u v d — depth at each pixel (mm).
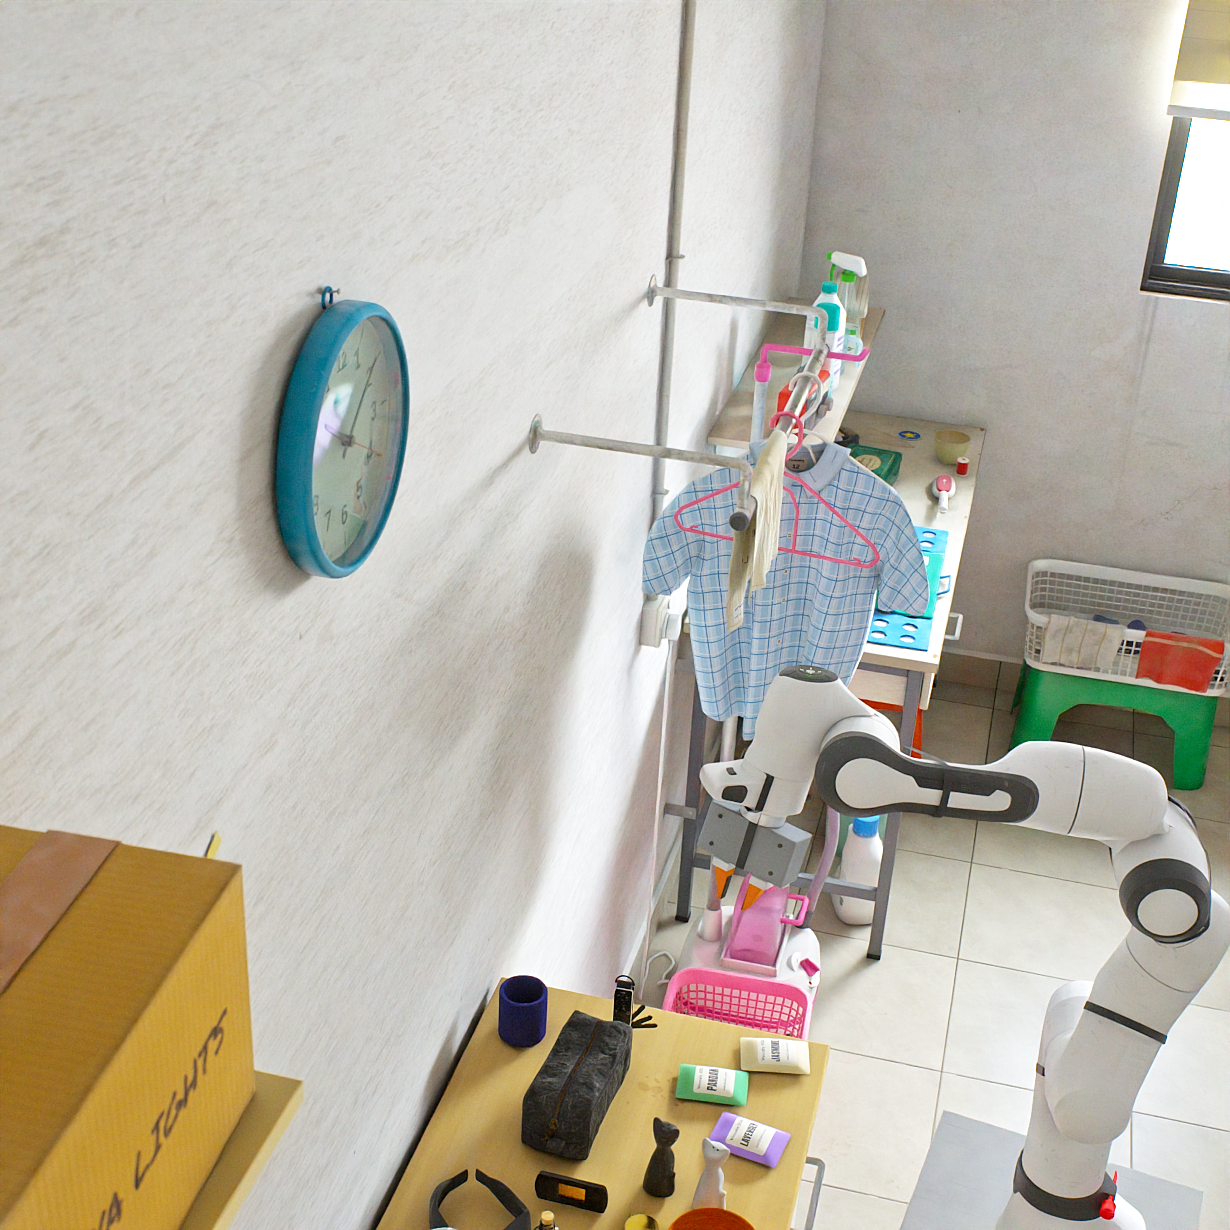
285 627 1714
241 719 1646
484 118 2051
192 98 1362
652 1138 2469
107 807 1414
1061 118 4588
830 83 4691
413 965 2326
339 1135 2136
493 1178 2344
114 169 1267
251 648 1642
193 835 1583
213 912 1074
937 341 4930
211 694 1572
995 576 5199
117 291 1299
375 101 1722
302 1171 2024
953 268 4829
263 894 1770
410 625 2086
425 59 1835
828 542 3037
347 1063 2121
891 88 4659
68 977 1008
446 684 2267
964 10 4529
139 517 1388
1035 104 4588
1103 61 4502
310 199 1609
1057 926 4340
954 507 4502
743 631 3164
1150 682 4789
